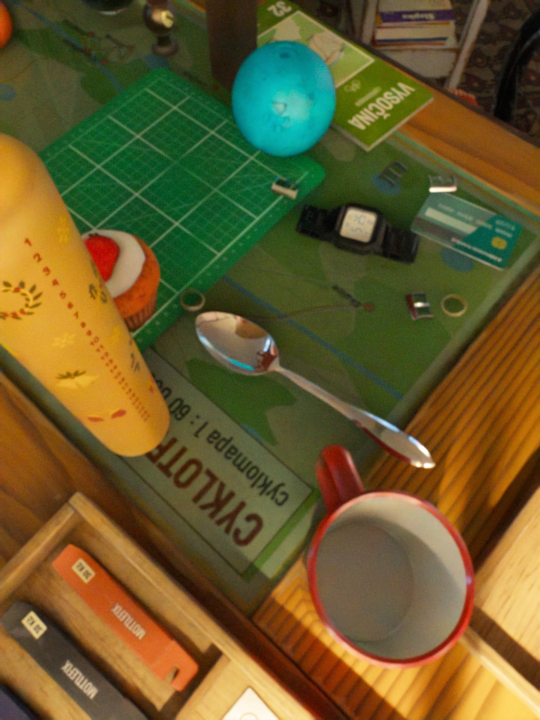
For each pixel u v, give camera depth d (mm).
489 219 467
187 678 311
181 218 462
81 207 466
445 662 327
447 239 459
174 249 448
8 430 385
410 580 338
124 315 372
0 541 353
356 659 327
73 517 337
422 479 373
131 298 371
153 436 360
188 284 434
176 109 516
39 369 233
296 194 469
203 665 320
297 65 415
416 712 316
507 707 317
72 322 209
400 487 370
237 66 493
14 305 184
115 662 320
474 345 417
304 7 2059
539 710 299
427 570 315
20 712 304
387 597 334
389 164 489
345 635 325
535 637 328
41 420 388
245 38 458
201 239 453
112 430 317
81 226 457
